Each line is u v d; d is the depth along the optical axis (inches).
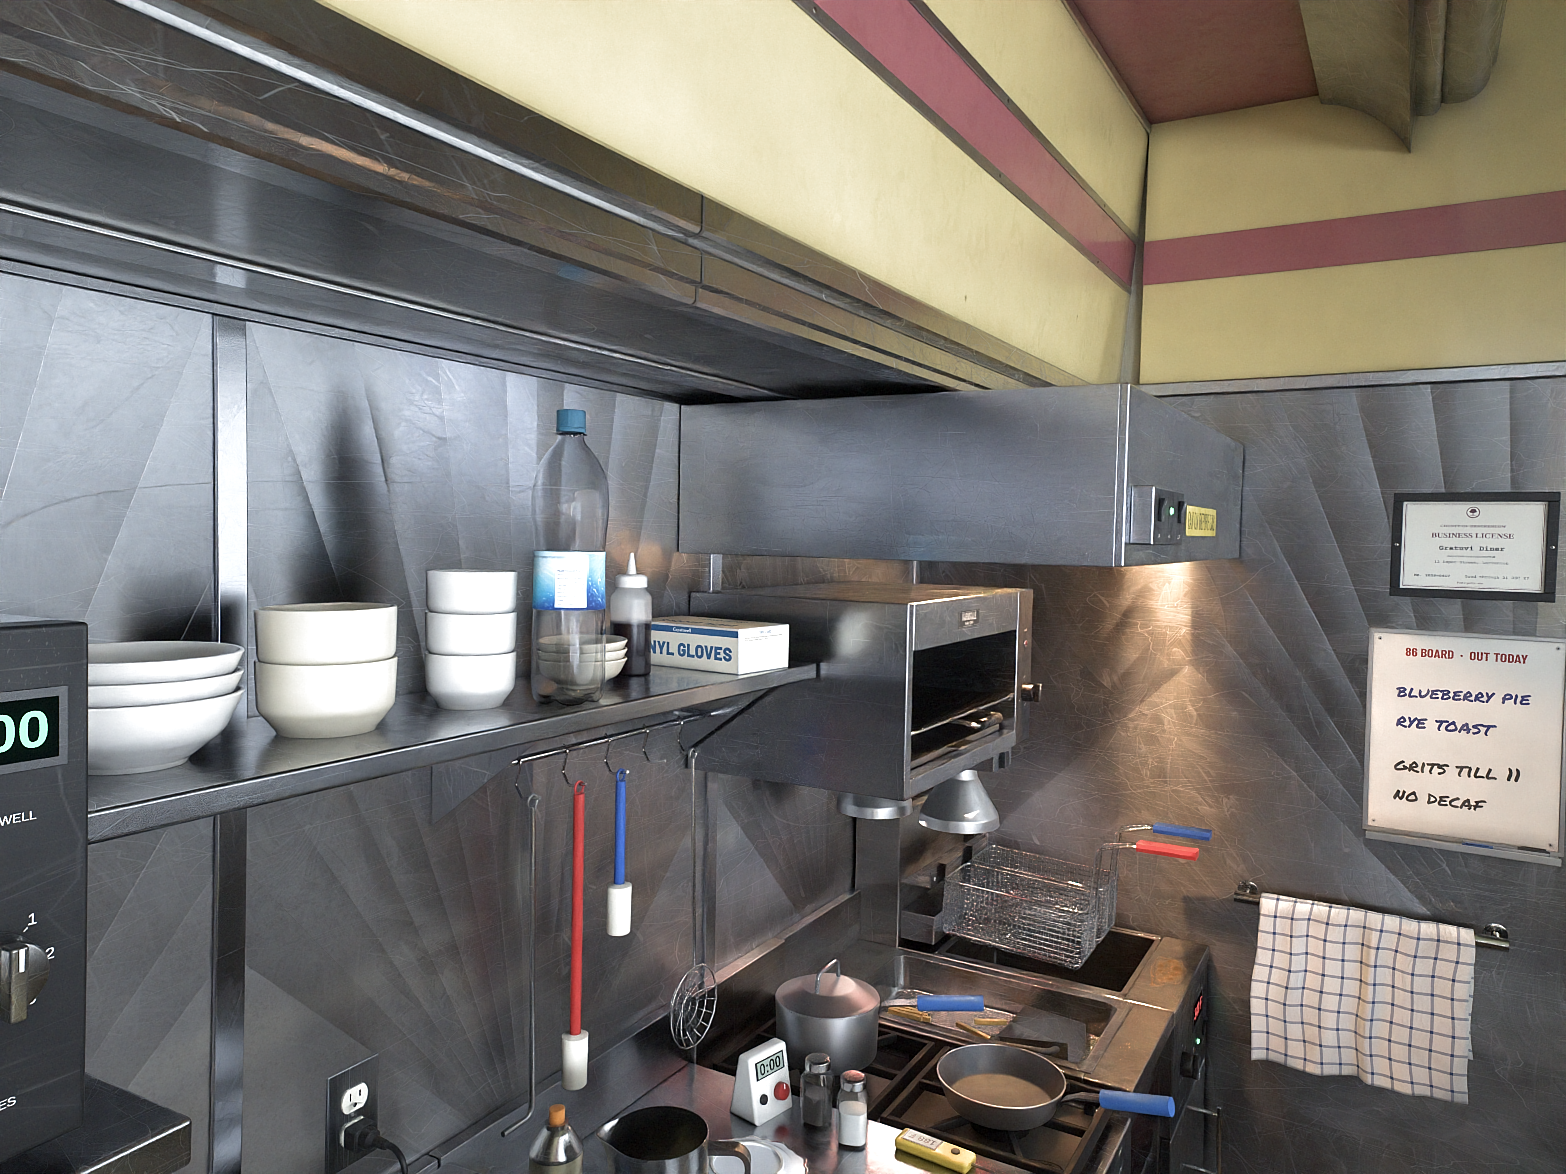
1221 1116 93.16
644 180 37.00
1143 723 98.14
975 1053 71.54
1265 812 93.38
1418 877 88.02
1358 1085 90.60
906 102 54.79
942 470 61.27
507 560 57.24
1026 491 58.90
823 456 64.99
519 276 37.07
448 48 30.27
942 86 58.22
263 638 40.32
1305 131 89.93
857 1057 71.21
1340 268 88.88
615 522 64.84
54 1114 24.80
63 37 21.46
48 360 38.15
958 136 60.63
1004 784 104.72
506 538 57.12
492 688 47.35
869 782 65.53
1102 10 75.42
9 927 23.82
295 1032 47.51
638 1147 52.81
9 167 27.19
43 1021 24.49
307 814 47.51
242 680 44.40
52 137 24.93
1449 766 86.41
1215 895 95.56
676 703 54.03
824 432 64.92
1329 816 90.99
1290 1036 89.94
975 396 60.20
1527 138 82.75
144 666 33.41
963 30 59.67
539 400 58.89
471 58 30.99
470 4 30.76
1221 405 94.24
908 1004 72.63
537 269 36.00
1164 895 97.67
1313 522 90.96
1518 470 84.06
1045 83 71.88
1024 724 84.08
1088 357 88.61
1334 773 90.71
